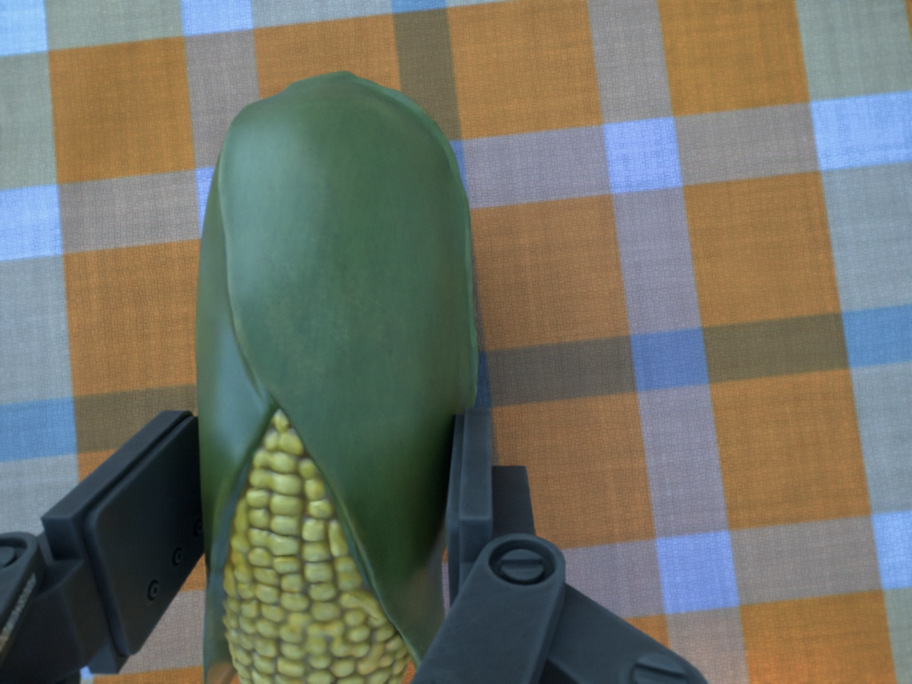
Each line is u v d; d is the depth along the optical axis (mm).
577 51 168
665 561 159
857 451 161
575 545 160
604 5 168
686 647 158
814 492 160
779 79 167
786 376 162
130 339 163
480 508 89
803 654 158
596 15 168
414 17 168
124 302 164
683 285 164
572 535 160
